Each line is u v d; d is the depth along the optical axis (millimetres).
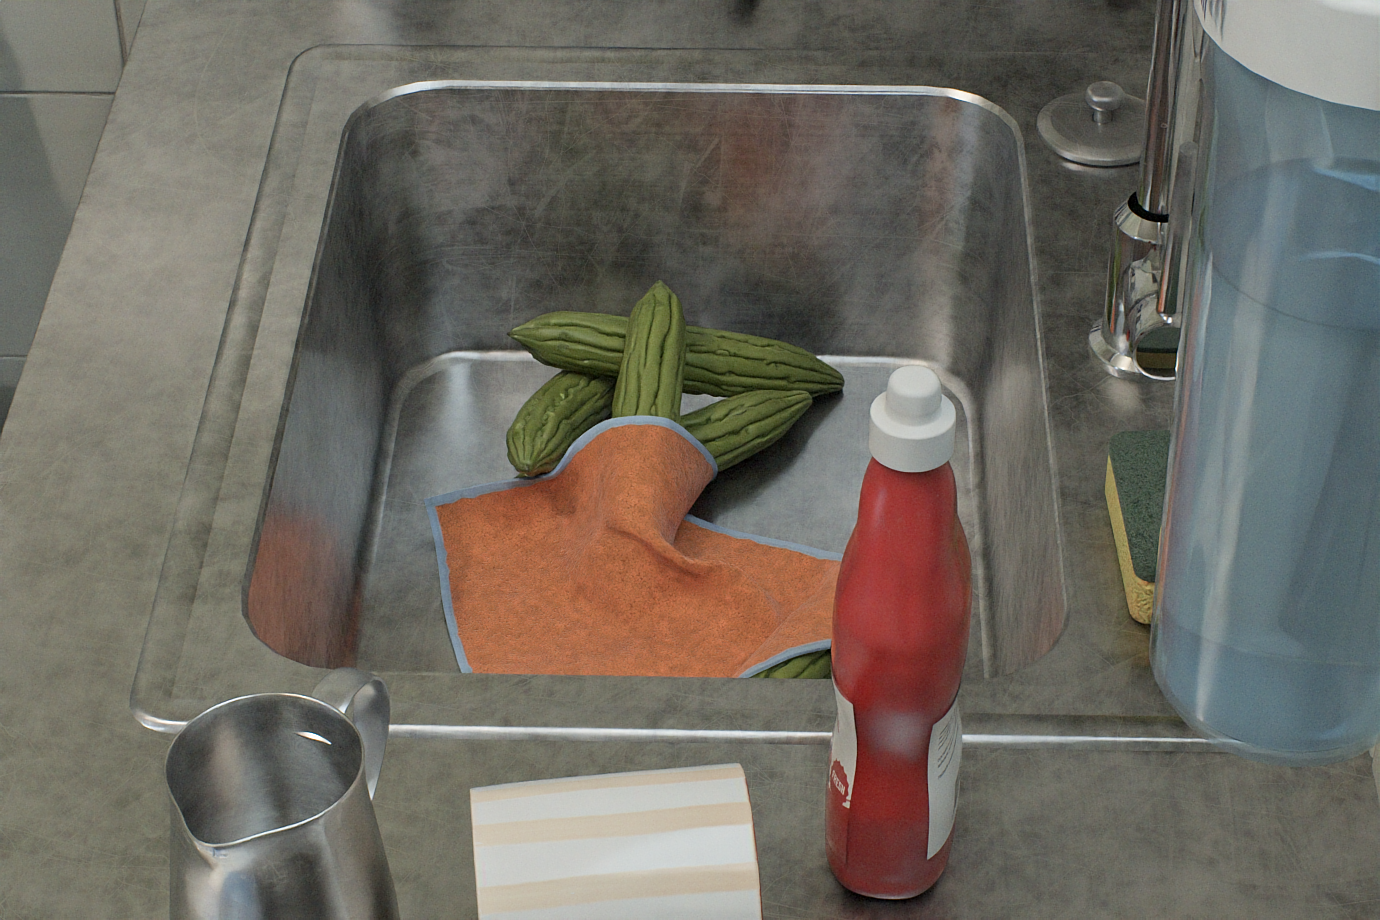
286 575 1385
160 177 1556
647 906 1071
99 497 1354
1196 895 1164
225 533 1331
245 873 1051
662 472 1547
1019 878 1172
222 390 1409
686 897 1072
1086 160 1557
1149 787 1210
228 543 1325
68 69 2309
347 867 1070
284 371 1423
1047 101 1607
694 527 1598
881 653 1081
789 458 1646
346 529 1539
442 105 1630
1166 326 1340
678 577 1536
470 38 1663
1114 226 1387
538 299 1699
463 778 1215
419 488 1627
